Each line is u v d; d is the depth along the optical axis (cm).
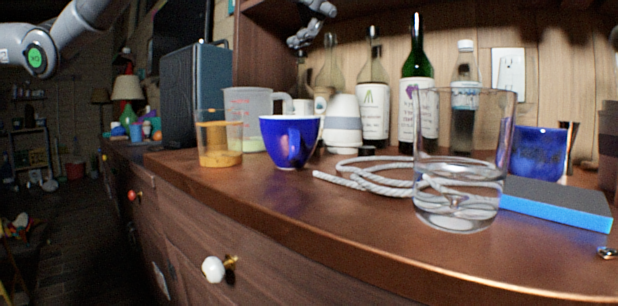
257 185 27.6
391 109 61.3
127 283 114.2
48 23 22.3
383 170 35.4
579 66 33.1
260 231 21.7
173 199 41.3
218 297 35.0
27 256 100.8
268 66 69.0
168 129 78.0
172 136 76.9
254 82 65.6
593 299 6.5
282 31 71.7
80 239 147.2
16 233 110.2
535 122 40.9
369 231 16.8
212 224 31.8
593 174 27.7
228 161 40.9
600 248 9.4
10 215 142.7
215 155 46.5
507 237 14.3
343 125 48.1
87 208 207.1
